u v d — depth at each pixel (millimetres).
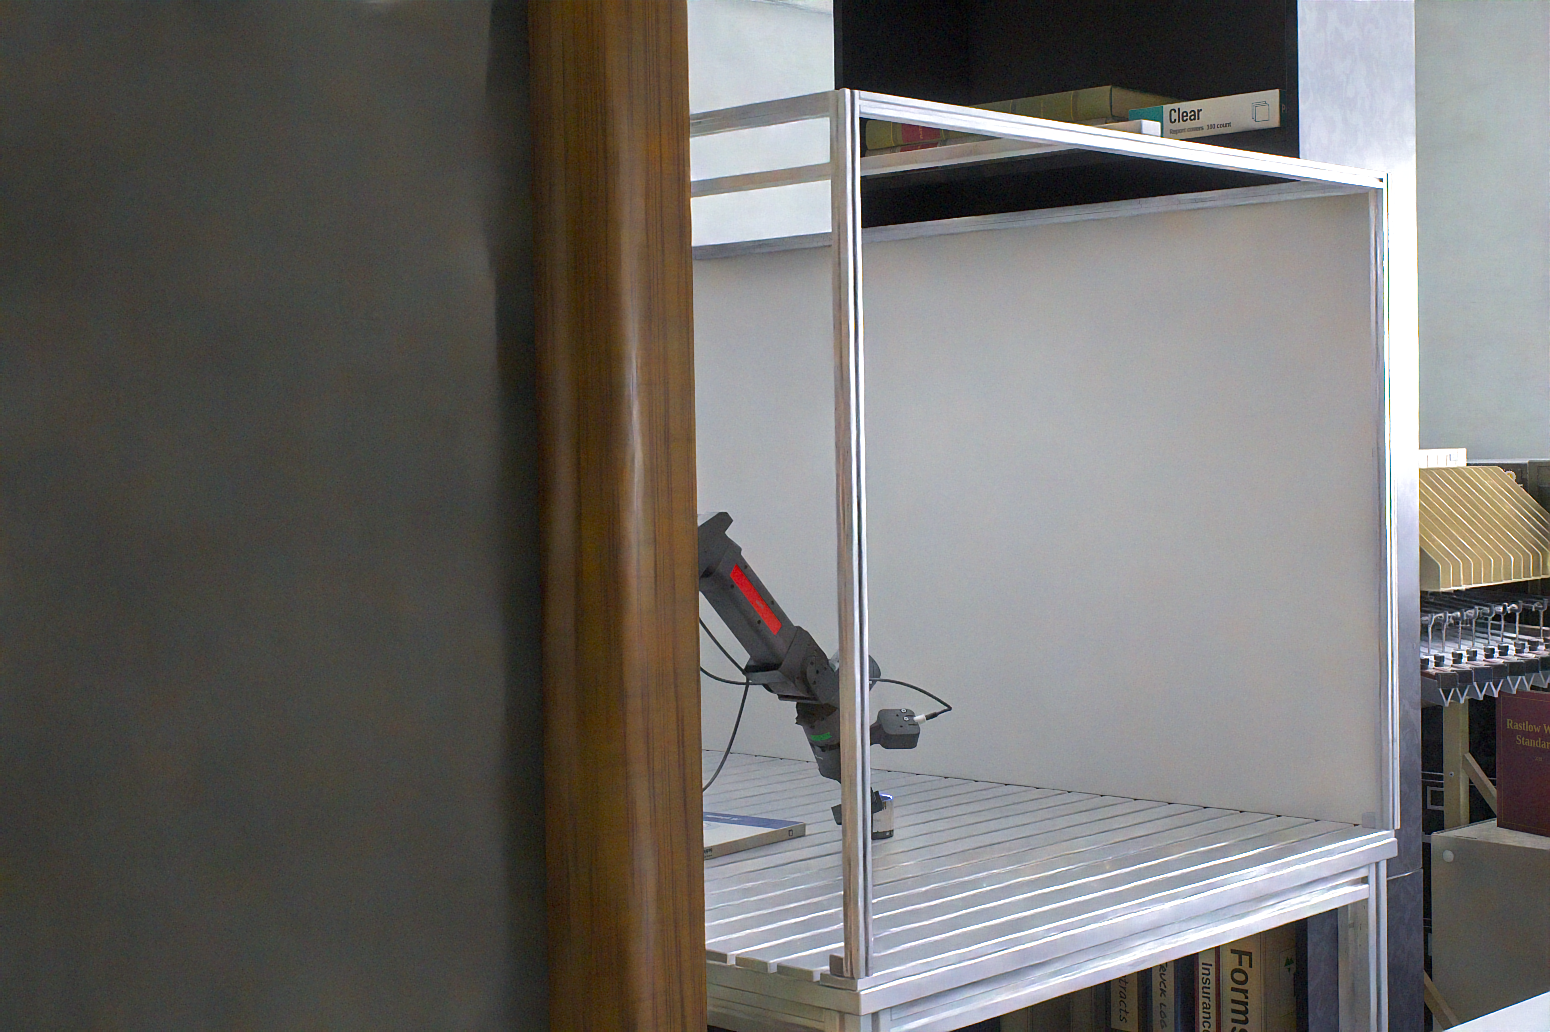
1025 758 3163
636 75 646
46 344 526
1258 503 2888
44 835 527
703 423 3586
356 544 592
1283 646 2870
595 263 635
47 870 528
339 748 589
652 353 651
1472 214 5262
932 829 2824
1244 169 2509
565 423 631
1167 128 3025
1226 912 2502
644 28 648
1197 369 2944
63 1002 531
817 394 3413
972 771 3230
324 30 583
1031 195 3479
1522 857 3799
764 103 2080
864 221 3440
